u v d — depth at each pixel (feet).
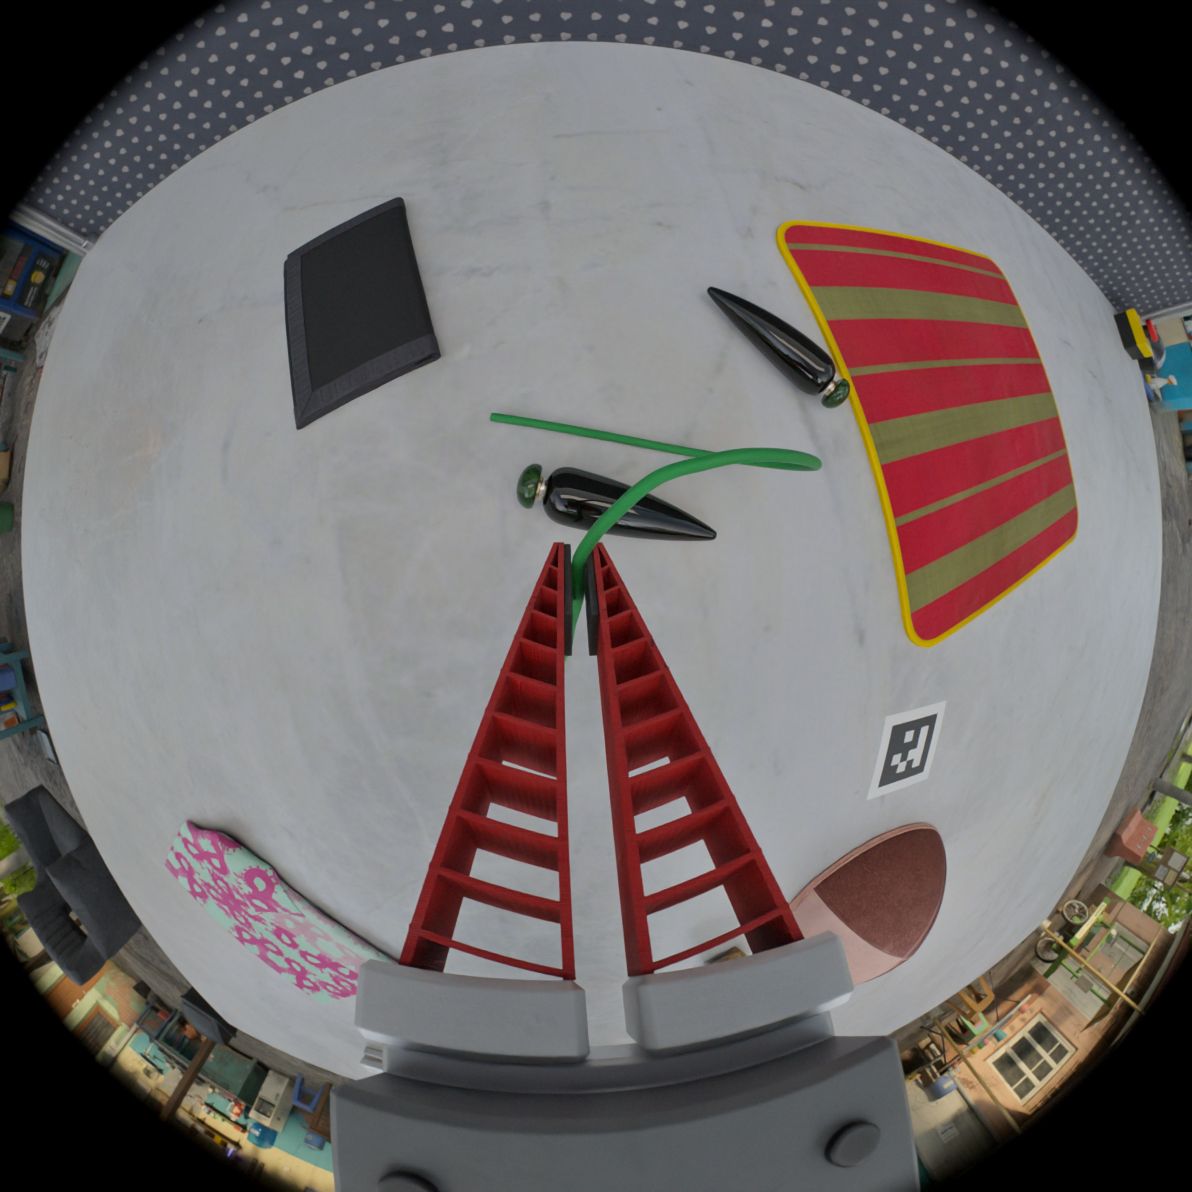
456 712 0.602
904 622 0.634
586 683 0.610
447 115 0.483
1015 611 0.668
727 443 0.592
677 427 0.585
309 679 0.582
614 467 0.585
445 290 0.541
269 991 0.655
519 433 0.572
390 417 0.556
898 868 0.606
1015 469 0.627
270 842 0.602
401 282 0.505
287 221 0.487
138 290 0.440
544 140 0.513
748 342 0.579
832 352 0.582
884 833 0.684
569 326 0.561
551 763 0.242
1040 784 0.758
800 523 0.610
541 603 0.345
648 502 0.530
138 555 0.528
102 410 0.472
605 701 0.271
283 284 0.508
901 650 0.645
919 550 0.620
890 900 0.562
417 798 0.611
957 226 0.574
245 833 0.597
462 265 0.538
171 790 0.575
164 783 0.572
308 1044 0.701
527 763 0.251
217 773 0.582
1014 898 0.856
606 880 0.647
